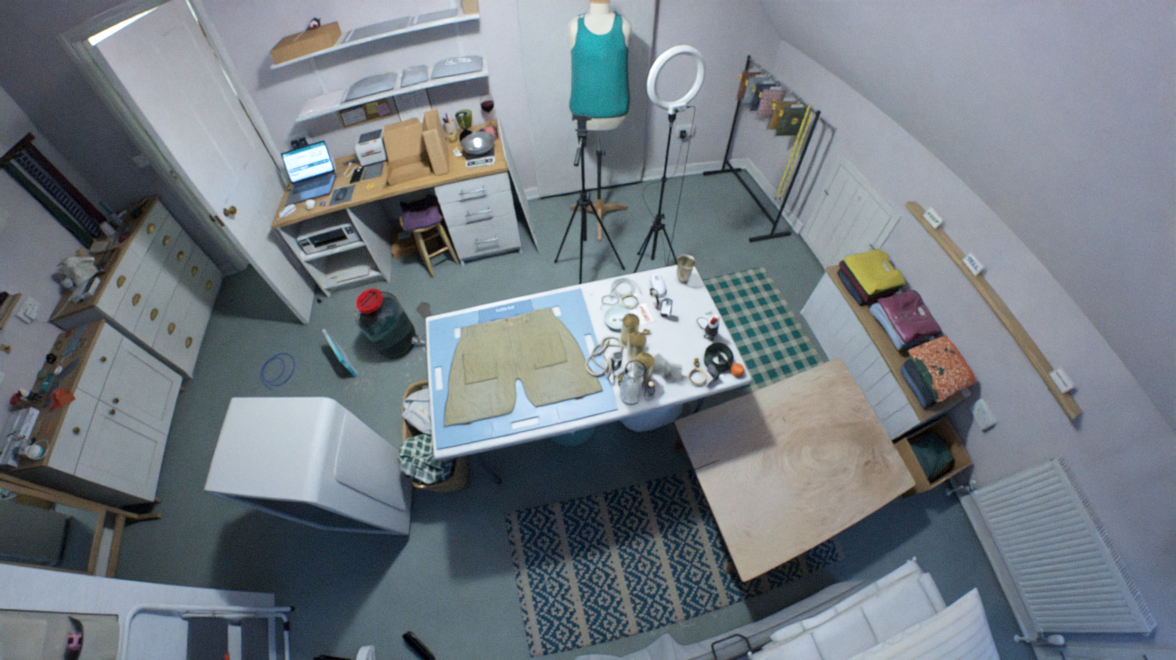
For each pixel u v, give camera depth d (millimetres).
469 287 2730
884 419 1961
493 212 2526
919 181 1843
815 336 2495
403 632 1554
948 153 1541
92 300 1544
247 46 1710
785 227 3078
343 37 1807
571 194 3277
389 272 2797
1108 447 1050
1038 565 1285
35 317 1377
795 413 1839
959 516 1778
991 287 1547
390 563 1739
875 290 1960
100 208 1918
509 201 2492
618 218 3108
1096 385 1097
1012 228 1373
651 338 1626
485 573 1740
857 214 2365
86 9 1168
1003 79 864
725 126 3131
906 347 1860
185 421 2096
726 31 2455
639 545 1824
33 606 562
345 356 2374
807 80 2455
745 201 3249
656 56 2526
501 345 1595
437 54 2159
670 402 1473
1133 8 382
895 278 1989
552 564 1772
